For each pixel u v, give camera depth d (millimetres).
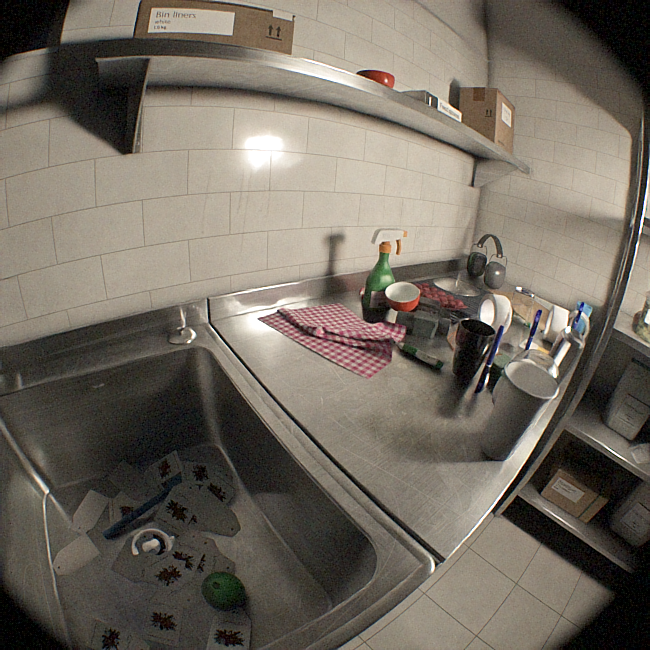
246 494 625
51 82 309
